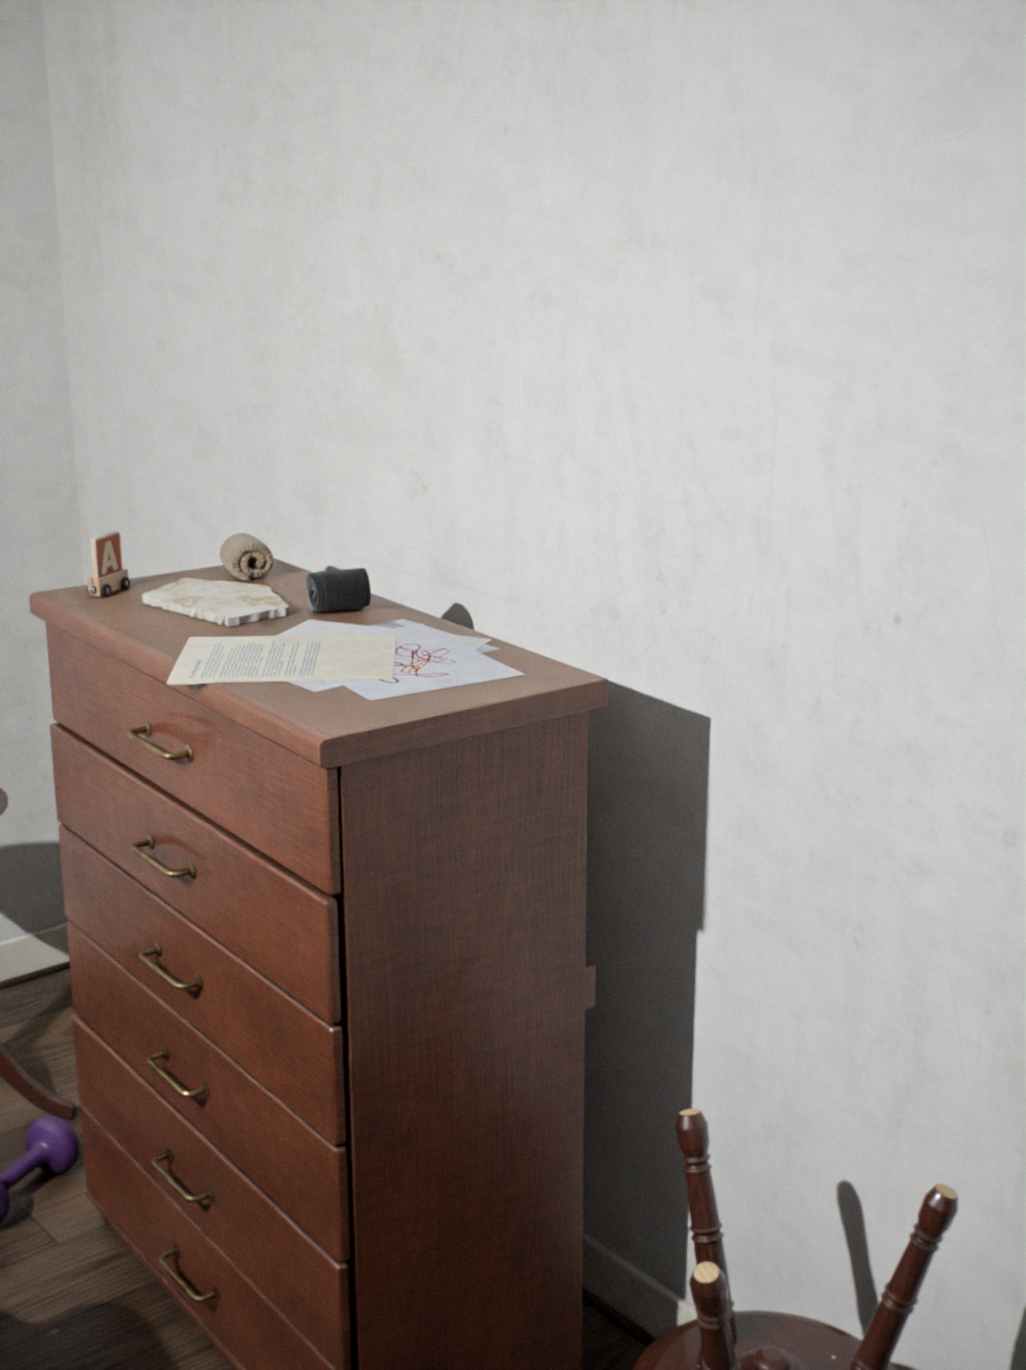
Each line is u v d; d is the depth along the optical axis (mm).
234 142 2951
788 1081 2329
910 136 1913
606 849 2533
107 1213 2856
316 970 2084
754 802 2284
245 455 3107
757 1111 2387
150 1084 2604
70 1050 3501
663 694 2380
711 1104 2457
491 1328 2353
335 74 2698
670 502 2303
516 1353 2393
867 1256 2275
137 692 2397
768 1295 2438
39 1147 3032
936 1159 2153
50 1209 2971
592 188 2309
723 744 2308
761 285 2115
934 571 1994
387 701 2104
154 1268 2715
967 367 1910
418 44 2531
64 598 2599
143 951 2461
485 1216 2299
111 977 2652
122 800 2491
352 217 2731
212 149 3008
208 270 3090
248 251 2979
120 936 2590
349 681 2181
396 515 2785
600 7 2238
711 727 2320
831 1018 2247
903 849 2104
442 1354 2310
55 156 3455
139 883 2504
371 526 2844
